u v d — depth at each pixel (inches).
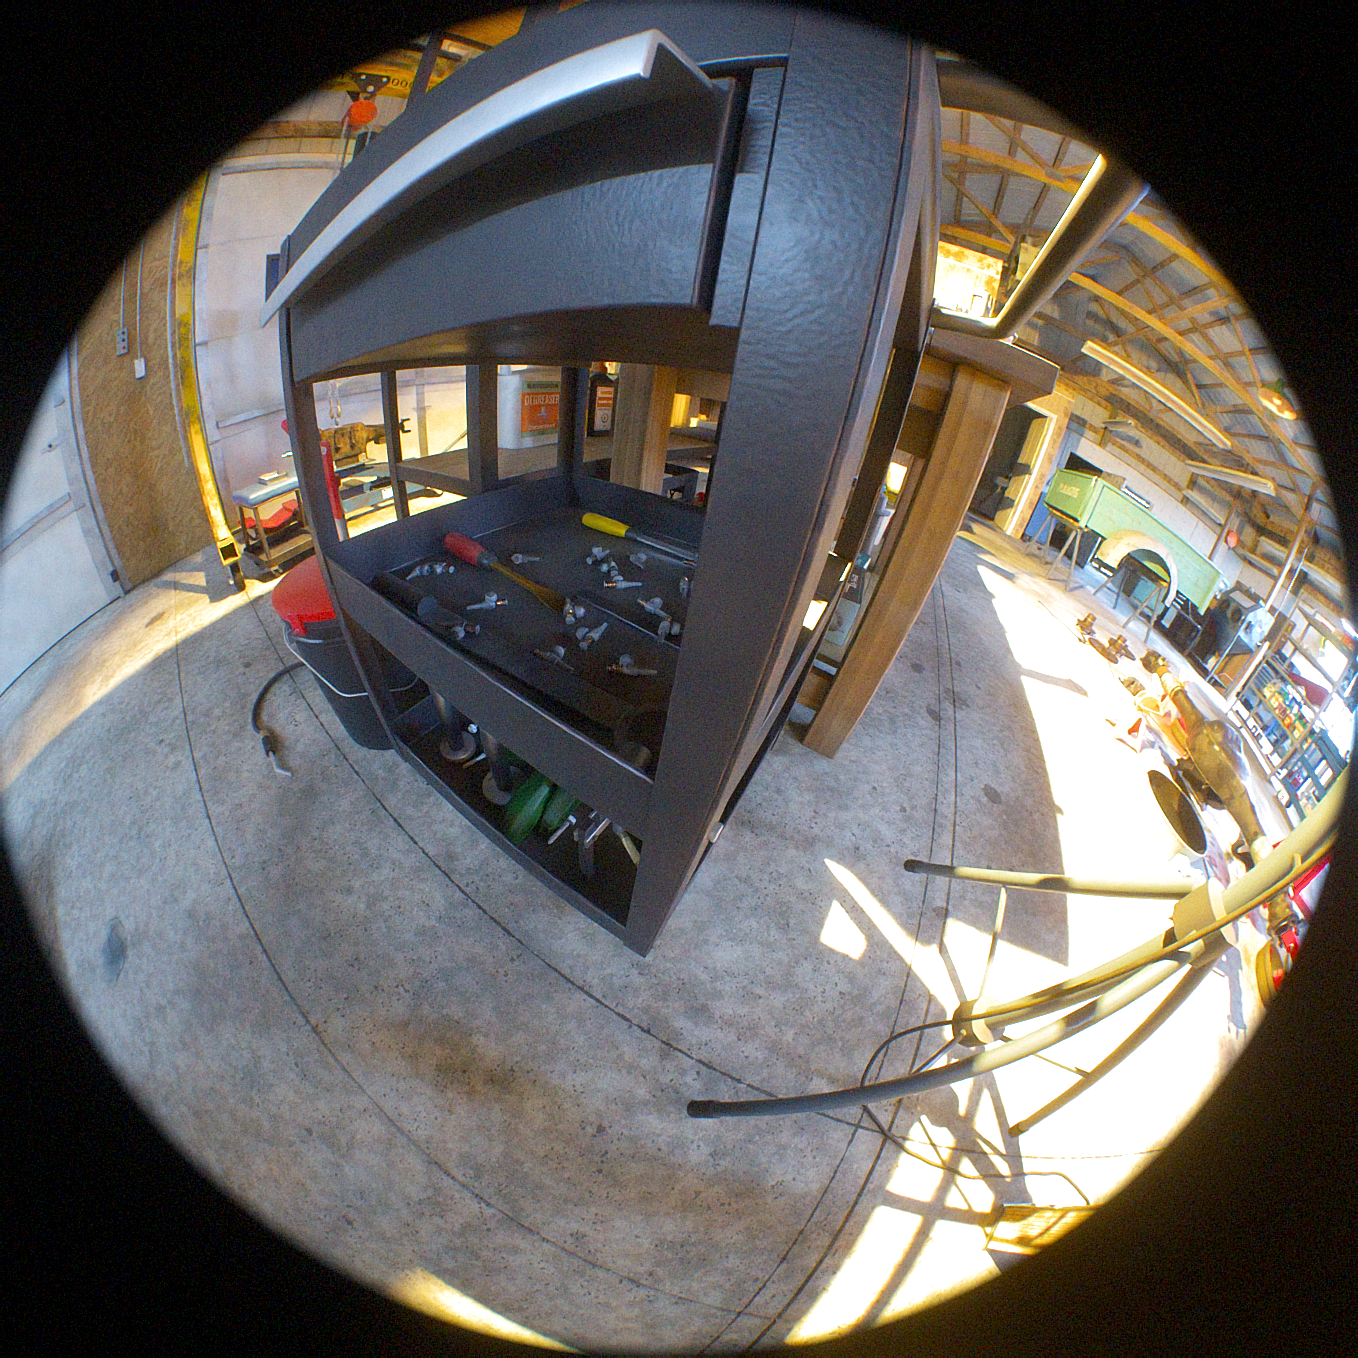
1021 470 180.83
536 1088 14.01
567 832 21.46
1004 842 29.19
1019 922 22.79
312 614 19.05
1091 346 81.27
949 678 49.55
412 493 82.18
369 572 16.96
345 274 4.85
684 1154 11.95
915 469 42.94
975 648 58.44
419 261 4.03
